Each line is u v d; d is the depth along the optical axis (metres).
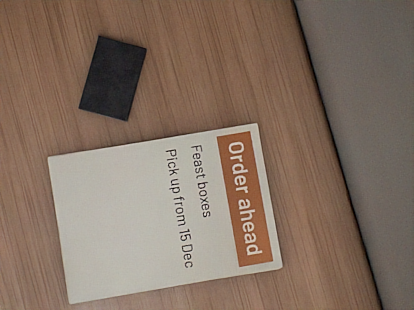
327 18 0.571
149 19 0.647
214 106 0.643
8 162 0.634
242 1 0.651
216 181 0.627
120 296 0.629
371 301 0.636
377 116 0.515
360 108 0.549
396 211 0.530
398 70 0.451
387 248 0.579
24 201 0.632
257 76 0.646
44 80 0.640
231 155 0.629
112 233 0.621
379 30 0.465
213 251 0.623
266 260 0.623
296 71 0.648
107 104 0.634
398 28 0.433
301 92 0.647
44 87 0.640
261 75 0.646
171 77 0.644
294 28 0.650
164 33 0.646
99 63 0.636
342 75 0.572
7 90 0.639
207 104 0.643
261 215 0.626
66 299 0.628
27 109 0.638
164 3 0.648
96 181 0.624
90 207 0.622
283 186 0.640
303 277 0.635
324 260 0.637
